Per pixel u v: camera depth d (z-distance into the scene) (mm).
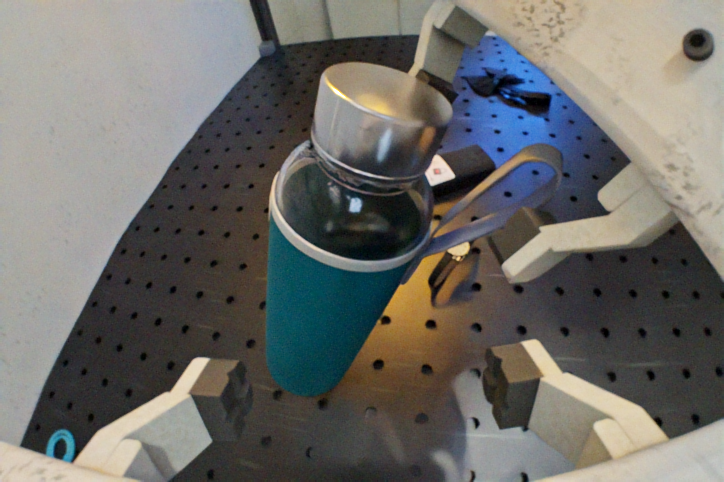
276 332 183
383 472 269
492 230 104
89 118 418
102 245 472
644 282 341
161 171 596
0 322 294
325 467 277
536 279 370
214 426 75
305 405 318
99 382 348
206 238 478
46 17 309
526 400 72
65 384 347
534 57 74
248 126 657
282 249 130
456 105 607
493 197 455
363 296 135
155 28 520
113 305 422
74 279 413
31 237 341
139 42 487
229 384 77
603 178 451
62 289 391
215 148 626
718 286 314
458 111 594
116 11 422
